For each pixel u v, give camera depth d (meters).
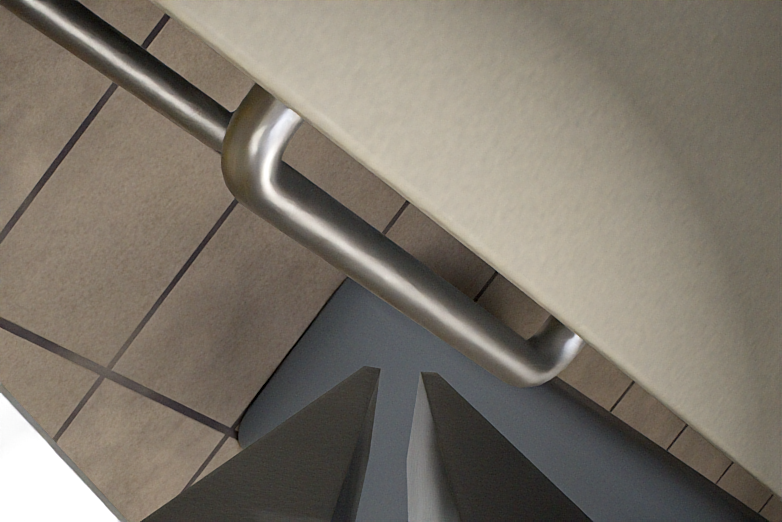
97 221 1.555
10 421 0.416
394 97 0.411
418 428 0.180
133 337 1.673
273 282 1.751
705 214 0.530
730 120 0.508
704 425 0.612
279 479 0.158
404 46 0.403
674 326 0.557
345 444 0.165
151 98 0.813
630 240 0.511
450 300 0.693
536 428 1.662
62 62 1.426
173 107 0.823
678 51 0.471
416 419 0.182
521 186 0.463
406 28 0.400
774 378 0.626
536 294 0.498
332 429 0.168
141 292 1.643
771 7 0.487
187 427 1.800
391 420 1.746
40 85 1.426
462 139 0.436
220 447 1.854
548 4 0.426
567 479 1.634
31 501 0.437
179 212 1.612
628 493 1.599
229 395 1.812
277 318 1.787
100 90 1.469
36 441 0.425
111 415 1.718
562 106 0.453
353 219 0.632
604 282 0.516
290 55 0.382
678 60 0.474
